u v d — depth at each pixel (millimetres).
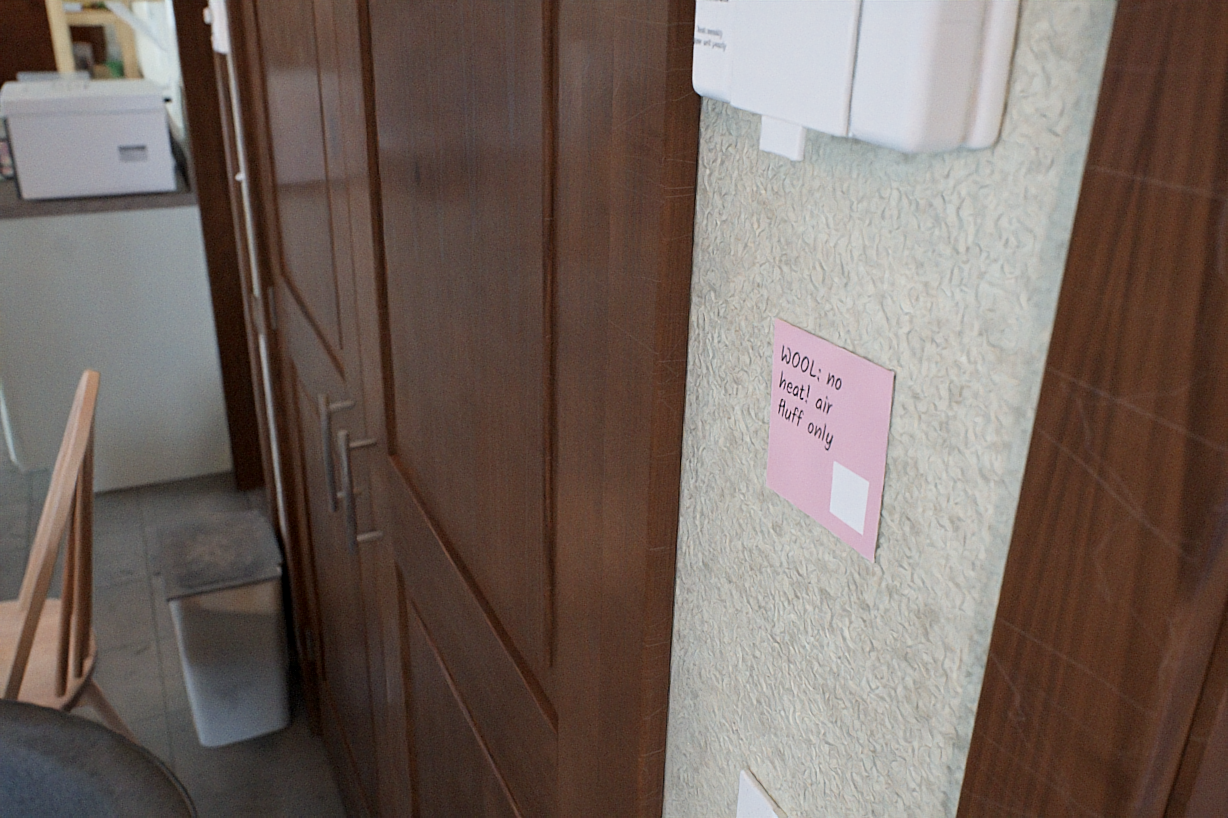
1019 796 331
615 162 524
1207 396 252
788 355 441
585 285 638
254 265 2008
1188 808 295
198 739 2384
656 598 573
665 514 554
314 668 2320
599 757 675
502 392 830
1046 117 305
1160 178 254
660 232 493
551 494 778
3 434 3761
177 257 3238
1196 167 246
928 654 390
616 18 500
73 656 1897
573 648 757
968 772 351
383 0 977
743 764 536
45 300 3128
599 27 569
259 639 2295
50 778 1097
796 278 430
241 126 1869
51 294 3129
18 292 3090
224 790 2246
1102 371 278
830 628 446
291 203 1655
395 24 952
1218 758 291
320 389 1645
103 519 3247
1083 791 306
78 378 3248
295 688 2552
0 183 3247
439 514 1105
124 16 3375
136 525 3220
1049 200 308
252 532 2402
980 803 348
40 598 1735
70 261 3118
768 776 515
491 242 799
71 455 1710
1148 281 262
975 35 302
